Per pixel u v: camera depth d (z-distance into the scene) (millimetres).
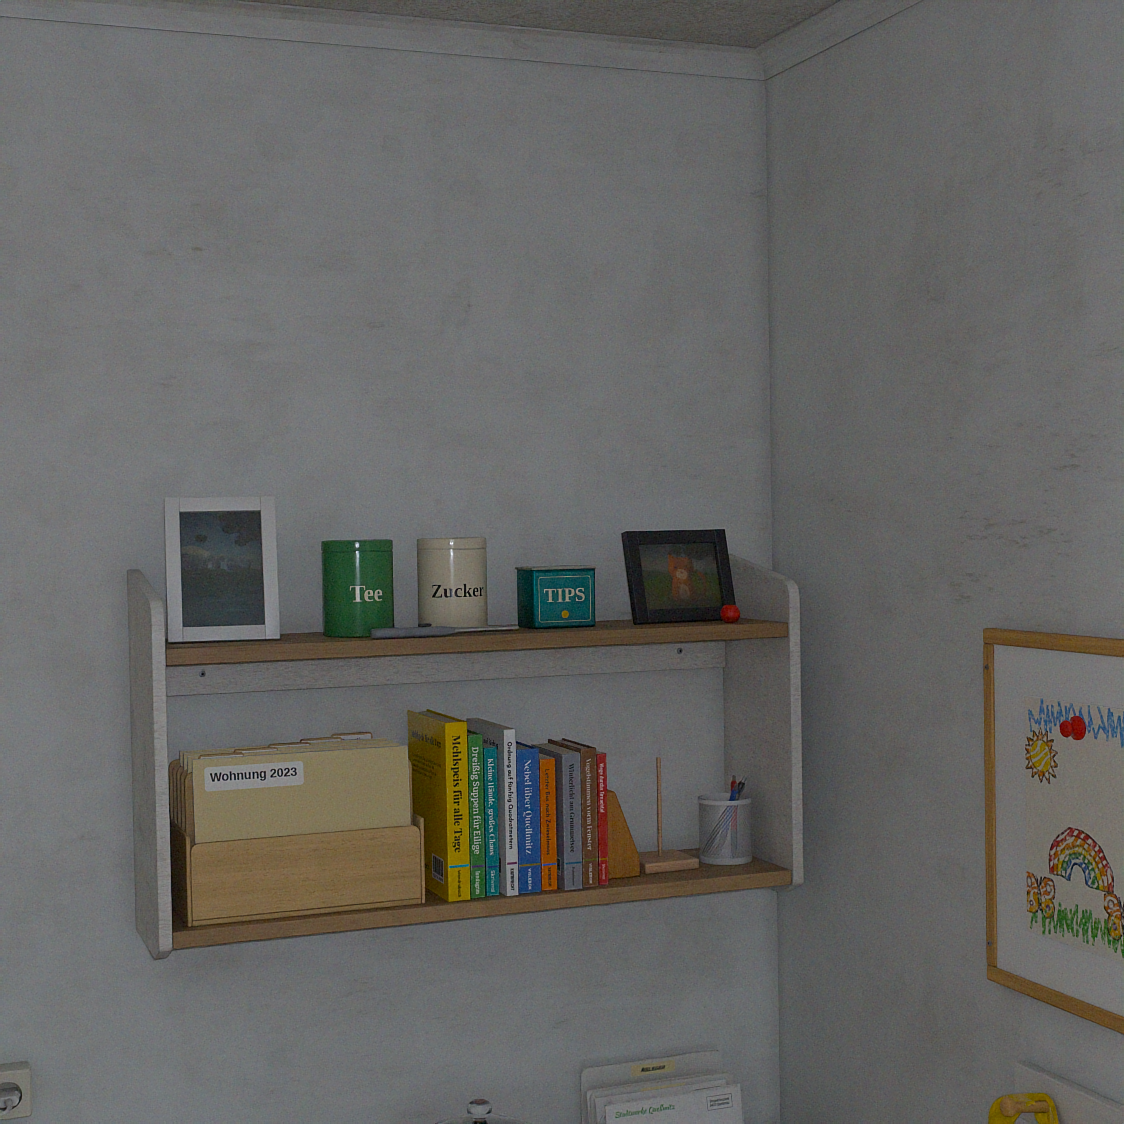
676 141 2752
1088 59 2064
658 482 2752
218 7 2465
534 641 2445
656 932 2766
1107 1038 2080
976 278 2285
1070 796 2110
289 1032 2554
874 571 2538
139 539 2462
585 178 2697
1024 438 2199
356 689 2581
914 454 2432
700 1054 2740
